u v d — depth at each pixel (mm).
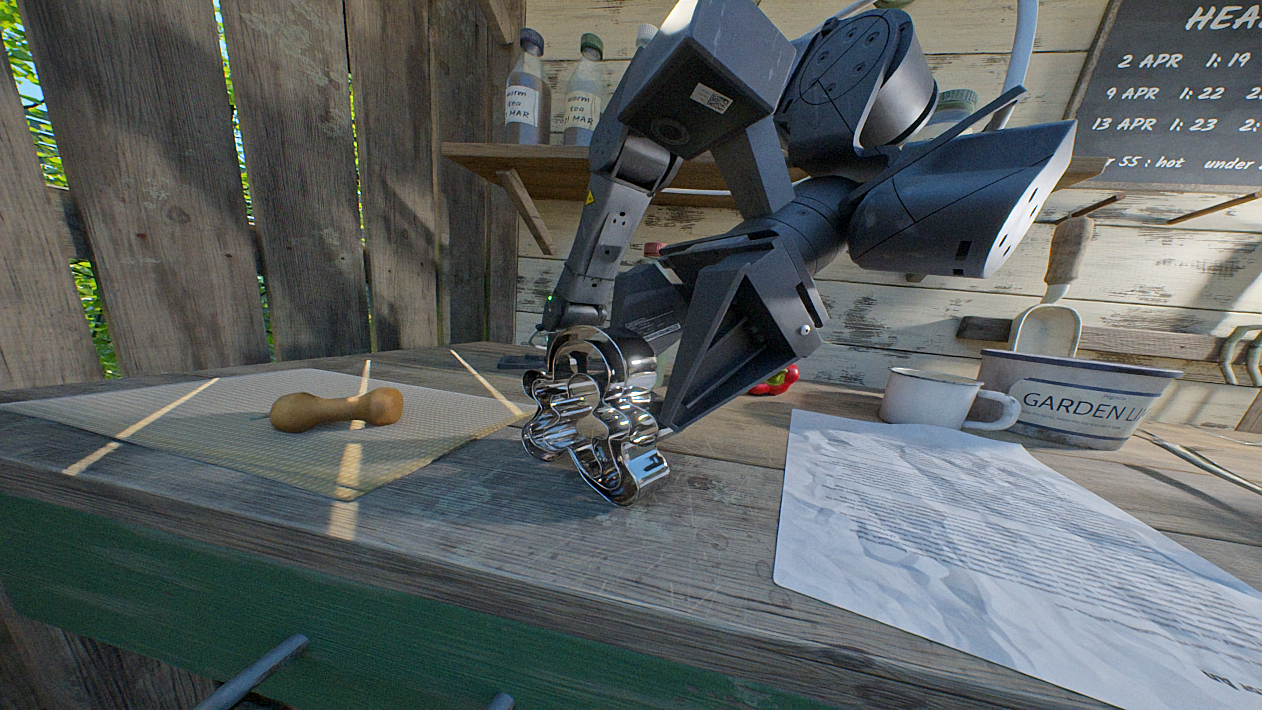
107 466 162
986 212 125
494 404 299
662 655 117
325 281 480
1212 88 418
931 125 393
